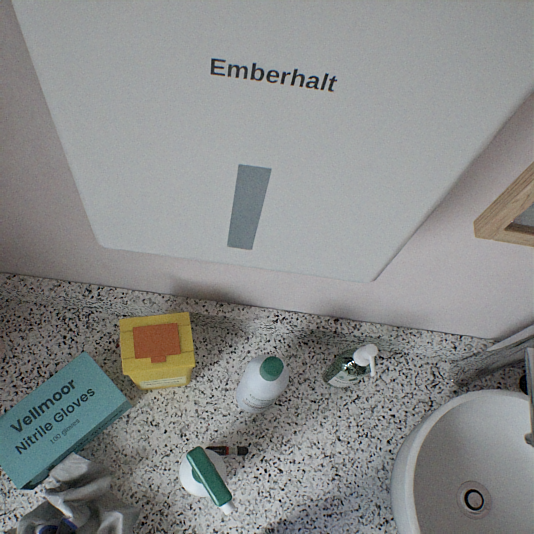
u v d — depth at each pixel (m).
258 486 0.760
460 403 0.696
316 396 0.820
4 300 0.856
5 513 0.725
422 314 0.757
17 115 0.446
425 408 0.822
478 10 0.187
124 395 0.737
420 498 0.741
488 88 0.222
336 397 0.822
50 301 0.838
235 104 0.255
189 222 0.374
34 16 0.217
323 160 0.287
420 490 0.746
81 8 0.210
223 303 0.810
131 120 0.276
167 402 0.803
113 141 0.295
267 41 0.216
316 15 0.200
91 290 0.806
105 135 0.291
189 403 0.804
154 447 0.775
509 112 0.234
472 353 0.813
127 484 0.751
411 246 0.575
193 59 0.230
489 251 0.561
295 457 0.780
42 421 0.713
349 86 0.233
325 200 0.325
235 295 0.783
